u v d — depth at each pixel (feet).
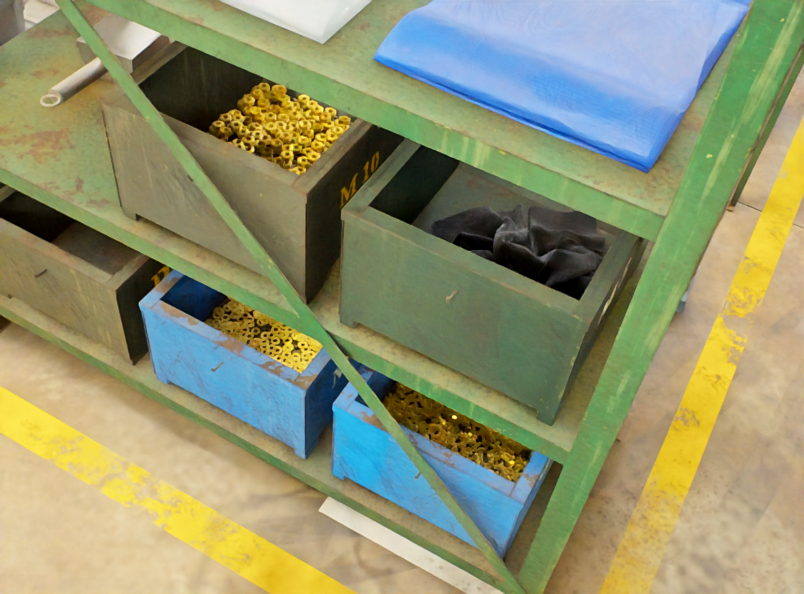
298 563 4.902
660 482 5.411
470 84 2.844
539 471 4.175
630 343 2.998
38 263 4.895
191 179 3.602
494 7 3.234
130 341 5.011
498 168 2.812
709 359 6.048
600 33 3.186
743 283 6.526
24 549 4.827
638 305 2.873
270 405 4.645
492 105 2.880
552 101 2.779
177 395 5.057
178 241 4.103
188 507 5.058
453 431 4.906
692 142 2.854
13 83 4.719
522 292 3.192
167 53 3.904
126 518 4.987
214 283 4.045
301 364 5.160
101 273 4.719
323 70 2.936
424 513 4.582
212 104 4.431
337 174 3.618
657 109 2.736
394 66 2.946
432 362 3.784
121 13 3.201
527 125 2.840
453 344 3.583
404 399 5.019
